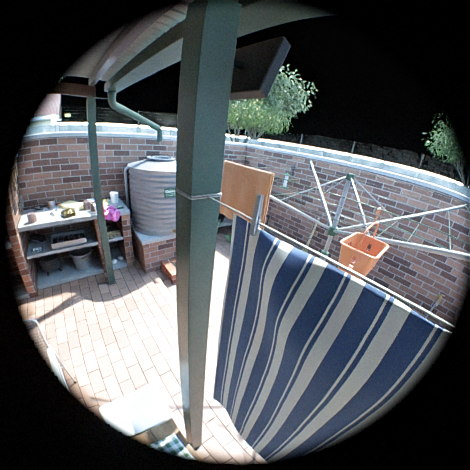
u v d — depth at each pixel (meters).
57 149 2.268
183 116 0.391
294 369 0.316
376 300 0.233
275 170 3.818
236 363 0.485
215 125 0.395
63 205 2.401
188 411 0.855
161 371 1.703
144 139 2.947
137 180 2.530
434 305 2.215
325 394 0.276
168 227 2.843
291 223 3.764
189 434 1.027
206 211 0.464
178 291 0.586
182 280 0.546
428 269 2.271
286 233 3.893
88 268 2.700
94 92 1.711
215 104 0.376
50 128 6.237
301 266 0.317
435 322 2.239
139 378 1.607
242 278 0.404
